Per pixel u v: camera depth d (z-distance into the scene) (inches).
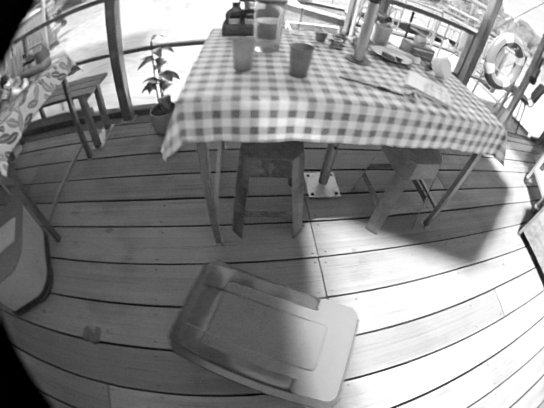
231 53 32.32
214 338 19.08
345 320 22.13
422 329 41.29
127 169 51.91
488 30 59.31
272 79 28.43
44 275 27.86
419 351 38.42
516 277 52.46
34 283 24.38
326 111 27.73
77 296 31.09
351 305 42.87
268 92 26.31
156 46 52.24
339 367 19.22
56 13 156.39
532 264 55.27
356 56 36.79
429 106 31.99
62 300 29.13
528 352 38.02
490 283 49.61
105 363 25.92
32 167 43.88
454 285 48.23
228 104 24.68
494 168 81.06
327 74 31.74
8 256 19.52
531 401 29.20
